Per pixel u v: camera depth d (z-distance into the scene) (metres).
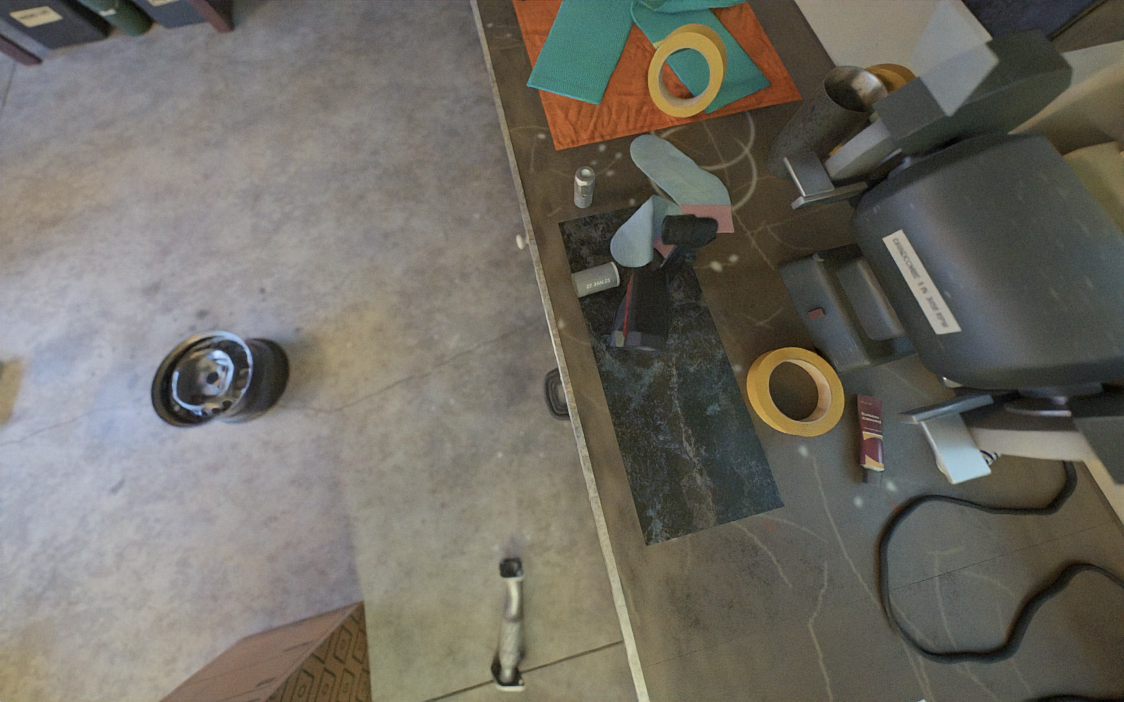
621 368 0.374
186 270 1.400
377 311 1.345
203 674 0.895
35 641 1.050
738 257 0.412
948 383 0.361
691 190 0.436
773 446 0.352
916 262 0.257
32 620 1.065
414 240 1.433
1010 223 0.217
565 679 1.017
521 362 1.286
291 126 1.606
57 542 1.125
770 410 0.345
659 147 0.456
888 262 0.280
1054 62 0.210
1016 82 0.209
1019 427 0.219
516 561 1.077
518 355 1.293
